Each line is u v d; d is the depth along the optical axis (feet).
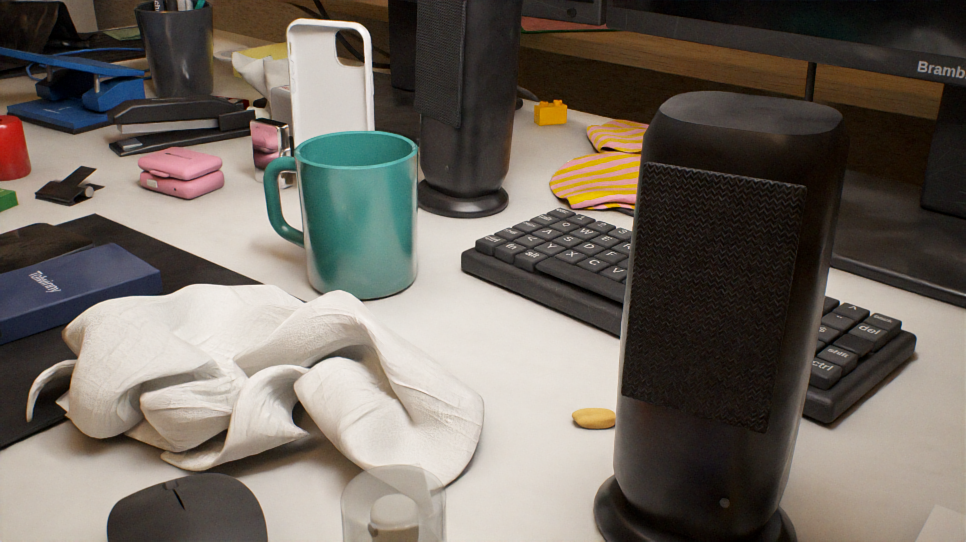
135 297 1.666
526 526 1.439
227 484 1.387
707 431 1.271
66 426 1.676
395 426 1.563
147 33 3.545
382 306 2.096
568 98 5.052
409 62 3.573
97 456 1.597
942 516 1.418
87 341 1.577
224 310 1.850
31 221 2.535
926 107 2.957
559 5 2.918
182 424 1.527
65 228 2.466
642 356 1.274
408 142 2.142
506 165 2.598
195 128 3.161
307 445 1.625
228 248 2.380
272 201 2.214
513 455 1.601
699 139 1.168
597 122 3.410
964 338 1.977
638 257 1.234
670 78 4.608
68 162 2.976
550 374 1.838
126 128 3.036
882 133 4.022
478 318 2.046
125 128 3.034
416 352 1.631
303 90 2.655
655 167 1.187
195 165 2.669
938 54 2.210
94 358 1.563
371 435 1.509
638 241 1.227
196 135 3.160
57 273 2.079
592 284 2.007
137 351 1.586
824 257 1.196
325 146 2.184
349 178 1.980
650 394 1.286
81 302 1.990
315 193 2.021
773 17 2.461
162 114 3.072
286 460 1.587
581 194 2.619
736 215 1.158
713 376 1.236
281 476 1.548
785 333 1.196
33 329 1.936
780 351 1.189
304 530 1.430
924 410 1.733
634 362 1.283
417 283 2.202
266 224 2.524
